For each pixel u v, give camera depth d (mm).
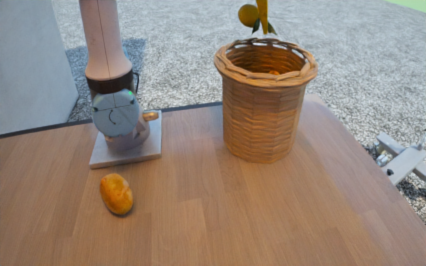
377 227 467
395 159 1565
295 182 555
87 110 2342
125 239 446
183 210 497
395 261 412
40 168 574
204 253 431
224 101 584
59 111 2070
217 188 540
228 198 520
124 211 463
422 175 1541
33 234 440
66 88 2253
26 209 482
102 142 625
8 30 1344
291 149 639
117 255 423
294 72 479
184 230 464
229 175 569
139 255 425
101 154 591
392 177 1445
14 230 441
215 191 534
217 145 647
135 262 415
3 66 1298
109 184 461
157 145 619
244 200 517
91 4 345
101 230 458
